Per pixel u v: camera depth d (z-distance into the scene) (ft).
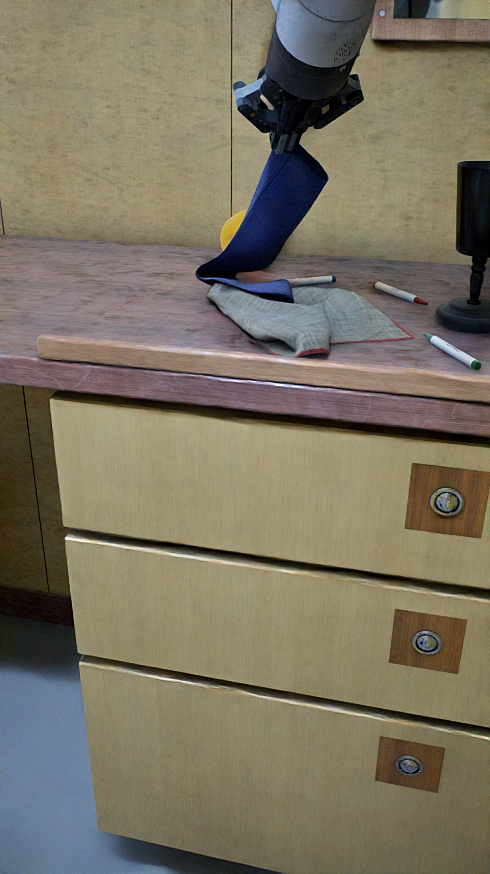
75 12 3.417
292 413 2.256
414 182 3.390
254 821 3.092
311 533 2.450
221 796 3.074
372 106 3.300
